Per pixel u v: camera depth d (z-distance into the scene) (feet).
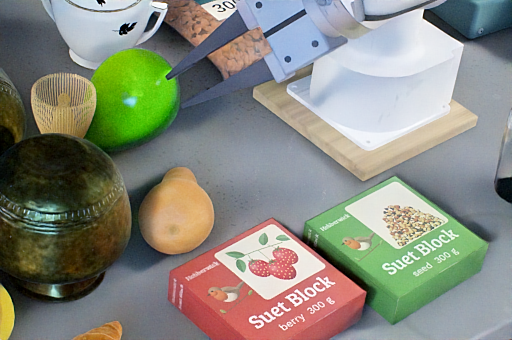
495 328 3.708
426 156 4.319
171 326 3.546
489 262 3.928
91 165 3.419
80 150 3.455
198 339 3.520
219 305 3.473
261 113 4.395
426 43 4.337
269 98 4.393
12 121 3.729
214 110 4.375
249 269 3.599
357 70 4.152
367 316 3.674
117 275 3.679
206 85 4.487
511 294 3.826
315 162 4.216
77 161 3.416
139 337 3.498
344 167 4.214
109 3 4.308
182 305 3.570
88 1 4.301
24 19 4.673
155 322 3.550
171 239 3.674
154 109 3.968
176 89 4.034
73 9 4.276
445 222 3.874
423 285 3.653
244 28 3.596
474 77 4.745
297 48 3.495
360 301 3.592
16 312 3.514
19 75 4.394
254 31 4.601
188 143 4.211
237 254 3.643
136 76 3.950
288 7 3.475
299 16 3.447
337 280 3.611
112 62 3.994
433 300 3.762
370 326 3.644
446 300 3.769
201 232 3.686
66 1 4.306
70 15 4.278
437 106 4.395
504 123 4.532
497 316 3.743
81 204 3.350
